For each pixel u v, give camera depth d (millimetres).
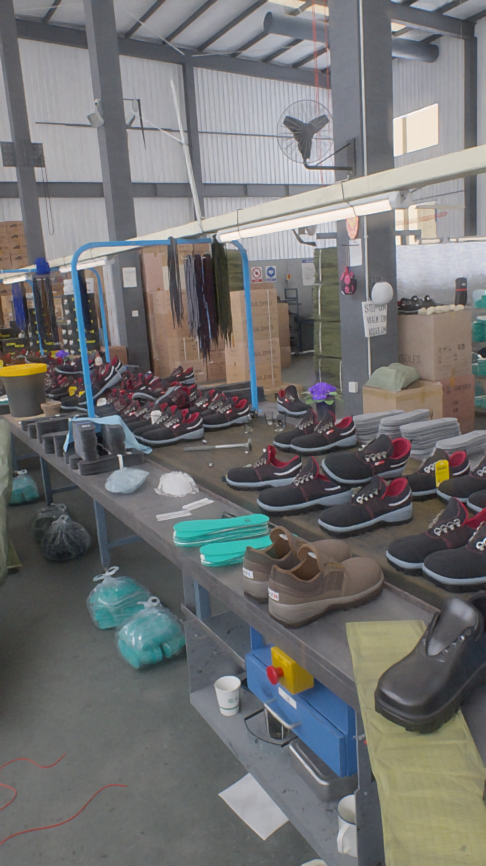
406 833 853
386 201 2085
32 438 3438
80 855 1773
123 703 2414
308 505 2051
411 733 1026
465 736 1012
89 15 9754
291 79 24799
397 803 900
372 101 5210
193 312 3455
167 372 10656
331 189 2275
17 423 3892
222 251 3477
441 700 1031
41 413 4125
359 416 2949
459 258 11051
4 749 2214
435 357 5585
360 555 1720
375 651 1256
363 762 1274
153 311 10766
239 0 19440
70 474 2827
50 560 3776
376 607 1446
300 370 10891
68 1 19246
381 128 5291
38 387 4080
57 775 2075
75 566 3667
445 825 854
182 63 22659
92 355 6620
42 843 1821
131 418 3385
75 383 4477
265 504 2038
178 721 2292
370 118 5225
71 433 2918
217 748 2144
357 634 1320
